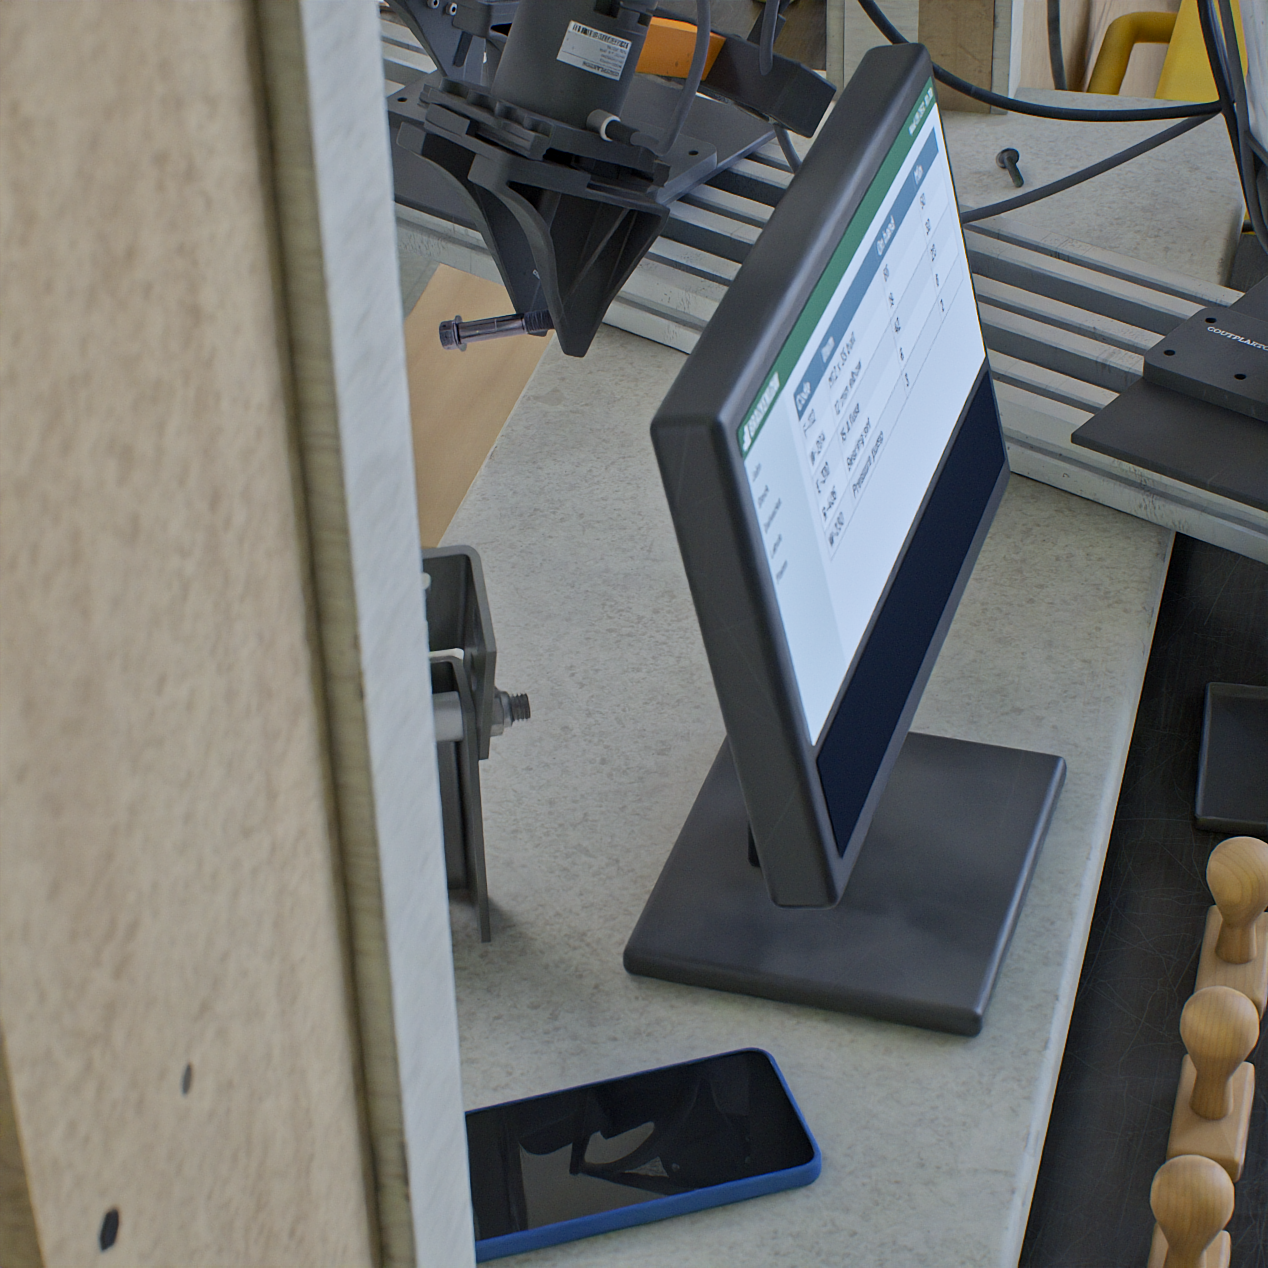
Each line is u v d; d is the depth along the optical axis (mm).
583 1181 1219
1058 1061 1302
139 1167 748
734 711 1147
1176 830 1523
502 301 2777
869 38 1961
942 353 1324
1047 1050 1285
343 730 845
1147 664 1633
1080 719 1463
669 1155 1229
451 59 1668
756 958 1313
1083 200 1873
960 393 1347
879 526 1240
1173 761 1566
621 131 1379
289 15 729
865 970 1306
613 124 1384
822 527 1176
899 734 1259
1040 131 1947
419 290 3866
